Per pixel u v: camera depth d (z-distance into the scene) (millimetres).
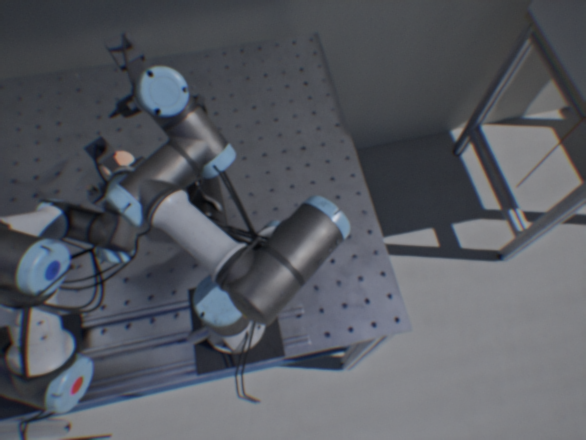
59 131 1138
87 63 1378
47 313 619
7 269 546
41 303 569
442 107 2024
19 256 548
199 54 1250
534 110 2232
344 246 998
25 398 677
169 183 574
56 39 1280
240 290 503
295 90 1193
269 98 1181
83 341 912
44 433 1487
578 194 1412
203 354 874
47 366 653
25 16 1199
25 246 556
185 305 922
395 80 1776
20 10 1182
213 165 619
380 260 984
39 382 658
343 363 1736
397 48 1614
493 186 1874
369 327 921
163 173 572
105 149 854
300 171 1084
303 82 1204
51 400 667
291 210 1038
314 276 968
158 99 547
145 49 1376
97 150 852
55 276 587
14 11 1181
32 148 1116
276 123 1146
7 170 1089
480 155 1940
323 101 1176
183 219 550
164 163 575
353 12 1422
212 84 1212
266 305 504
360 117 1953
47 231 723
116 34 1306
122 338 914
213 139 603
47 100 1181
